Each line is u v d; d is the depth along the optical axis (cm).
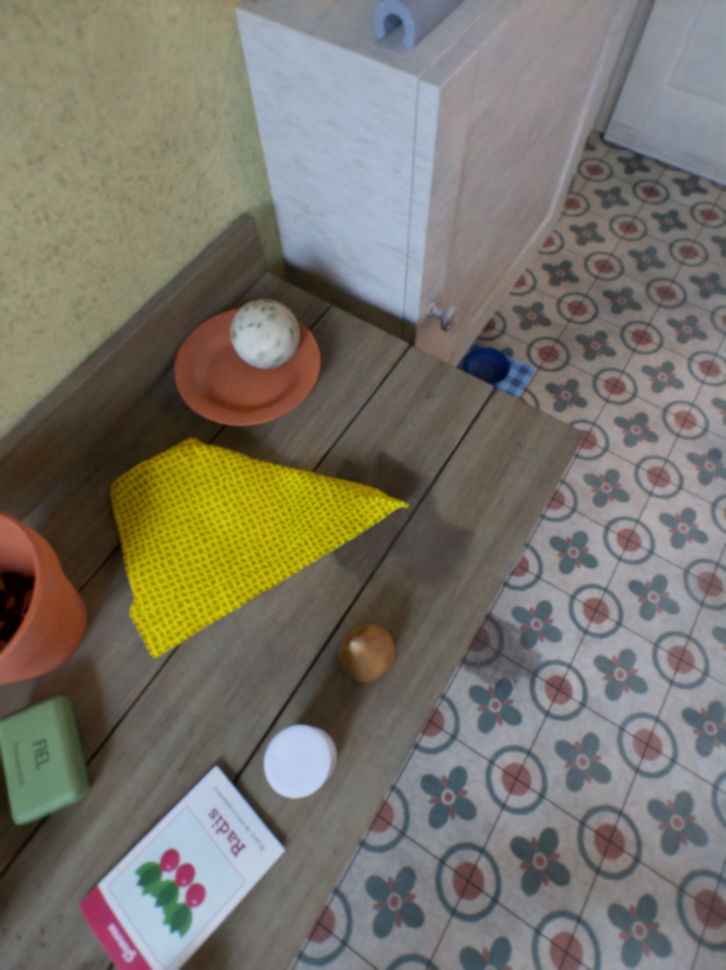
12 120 33.2
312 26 41.4
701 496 135.4
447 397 53.8
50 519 48.1
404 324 62.1
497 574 46.4
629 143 187.7
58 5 32.3
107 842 38.2
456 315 61.2
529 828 105.6
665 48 162.3
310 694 42.3
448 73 39.4
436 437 51.9
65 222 39.3
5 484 44.3
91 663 43.1
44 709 39.4
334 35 40.9
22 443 43.7
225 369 54.0
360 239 55.0
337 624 44.8
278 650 43.7
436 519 48.4
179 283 50.3
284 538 46.9
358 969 96.5
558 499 134.6
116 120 38.8
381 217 51.1
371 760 40.4
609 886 101.9
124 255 45.1
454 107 42.1
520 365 151.0
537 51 51.2
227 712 41.7
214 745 40.8
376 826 105.5
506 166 62.3
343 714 41.7
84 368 46.3
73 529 47.7
